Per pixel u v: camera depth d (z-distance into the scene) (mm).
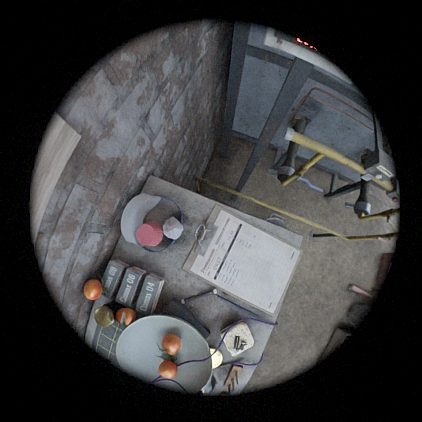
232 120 1006
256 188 1439
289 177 655
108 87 265
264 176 1462
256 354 441
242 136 1105
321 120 743
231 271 483
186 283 479
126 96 321
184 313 440
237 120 995
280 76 628
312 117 752
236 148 1510
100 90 252
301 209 1410
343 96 574
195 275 481
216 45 618
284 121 855
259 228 510
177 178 846
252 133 1055
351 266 1319
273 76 641
